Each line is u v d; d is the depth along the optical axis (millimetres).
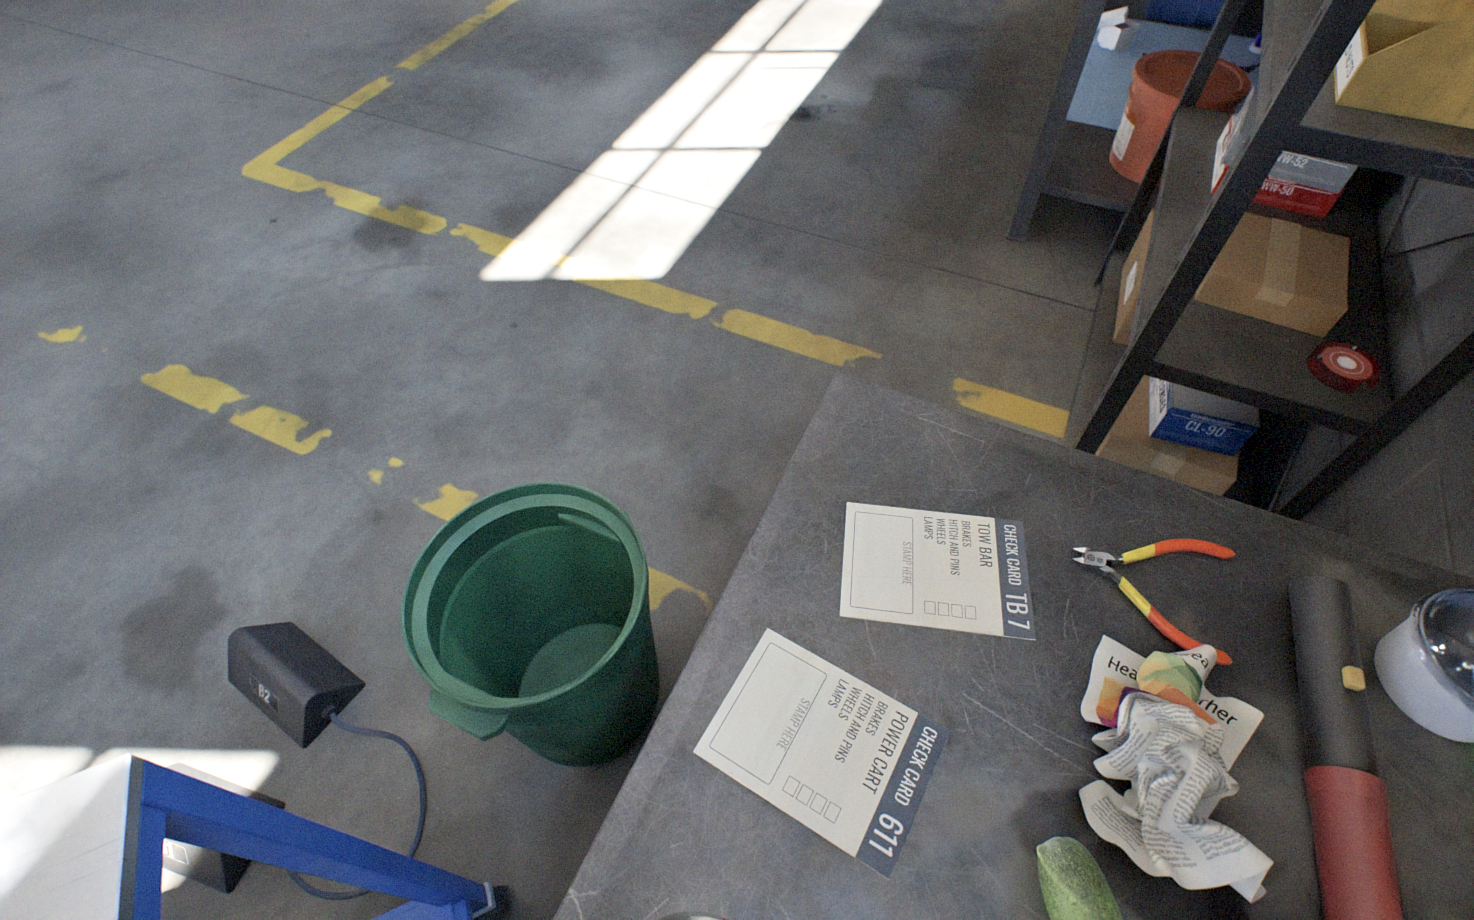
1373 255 1367
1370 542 1096
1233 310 1280
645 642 1149
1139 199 1912
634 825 482
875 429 681
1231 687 530
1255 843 470
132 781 501
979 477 646
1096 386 1730
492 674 1303
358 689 1426
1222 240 1015
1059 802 486
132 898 466
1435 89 856
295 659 1399
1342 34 798
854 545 605
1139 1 2817
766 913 451
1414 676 500
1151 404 1527
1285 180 1418
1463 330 1060
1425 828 473
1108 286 1944
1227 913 447
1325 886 438
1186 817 429
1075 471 648
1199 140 1614
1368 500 1139
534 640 1443
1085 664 543
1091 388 1727
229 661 1420
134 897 470
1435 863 461
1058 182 2100
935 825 479
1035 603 573
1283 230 1314
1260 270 1250
